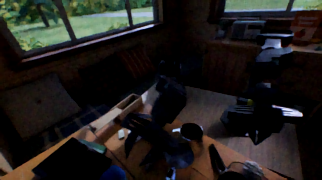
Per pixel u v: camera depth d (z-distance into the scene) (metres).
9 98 1.005
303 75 1.138
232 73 1.529
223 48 1.459
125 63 1.545
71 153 0.558
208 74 1.740
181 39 2.238
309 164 1.168
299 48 1.113
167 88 0.301
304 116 1.380
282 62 0.342
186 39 2.177
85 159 0.531
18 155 0.962
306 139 1.353
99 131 0.670
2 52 0.943
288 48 0.343
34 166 0.553
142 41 1.761
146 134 0.321
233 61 1.461
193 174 0.470
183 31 2.145
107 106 1.306
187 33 2.116
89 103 1.354
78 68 1.338
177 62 0.583
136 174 0.489
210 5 1.706
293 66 1.151
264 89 0.312
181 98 0.299
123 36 1.509
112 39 1.433
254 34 1.358
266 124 0.266
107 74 1.395
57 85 1.172
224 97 0.950
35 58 1.073
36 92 1.076
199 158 0.514
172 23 2.027
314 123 1.332
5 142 0.972
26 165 0.560
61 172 0.498
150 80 1.638
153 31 1.830
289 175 0.531
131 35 1.579
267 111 0.283
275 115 0.272
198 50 2.129
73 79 1.344
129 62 1.558
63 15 1.197
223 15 1.751
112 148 0.585
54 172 0.501
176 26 2.121
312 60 1.060
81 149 0.569
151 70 1.708
